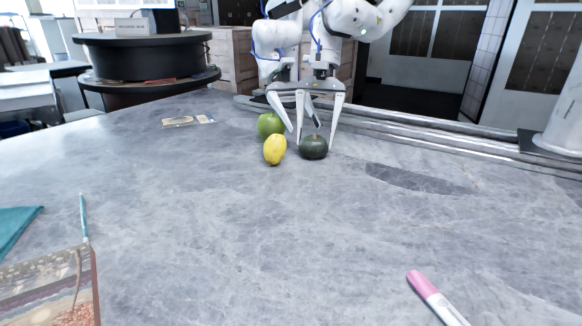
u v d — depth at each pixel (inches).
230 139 32.85
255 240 18.54
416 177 25.55
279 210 21.31
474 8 160.29
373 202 22.23
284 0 35.01
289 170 26.59
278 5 33.14
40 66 96.40
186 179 25.13
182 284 15.57
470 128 32.03
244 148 30.74
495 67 109.36
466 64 172.04
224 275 16.10
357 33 26.21
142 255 17.39
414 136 31.28
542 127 108.58
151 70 54.23
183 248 17.91
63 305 13.46
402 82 195.15
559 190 23.97
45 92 55.36
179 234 19.01
